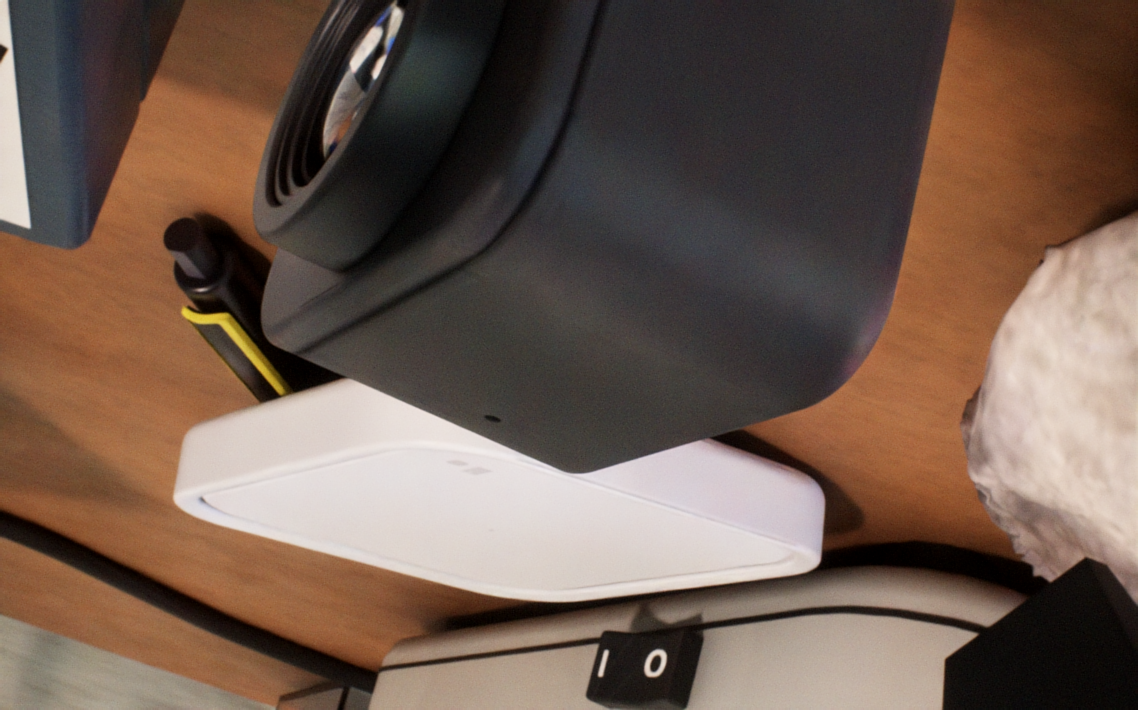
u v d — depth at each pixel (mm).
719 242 88
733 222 88
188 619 562
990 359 207
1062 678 88
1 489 498
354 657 582
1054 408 198
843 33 94
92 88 174
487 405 106
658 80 88
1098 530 203
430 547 349
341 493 316
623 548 332
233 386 362
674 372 94
